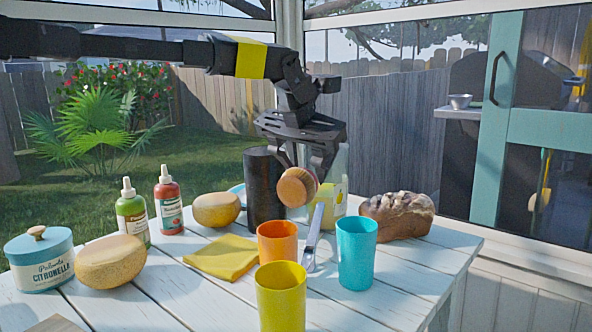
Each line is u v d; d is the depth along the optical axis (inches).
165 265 29.33
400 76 87.09
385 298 24.46
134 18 36.74
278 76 18.23
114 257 25.31
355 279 24.98
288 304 18.50
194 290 25.97
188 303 24.58
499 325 42.18
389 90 83.95
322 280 26.68
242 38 17.83
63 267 26.97
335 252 30.49
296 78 19.86
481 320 43.47
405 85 89.98
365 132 78.61
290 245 24.02
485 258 41.24
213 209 33.57
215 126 270.48
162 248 32.06
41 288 26.14
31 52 11.14
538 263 36.84
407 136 95.89
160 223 34.14
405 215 31.01
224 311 23.67
